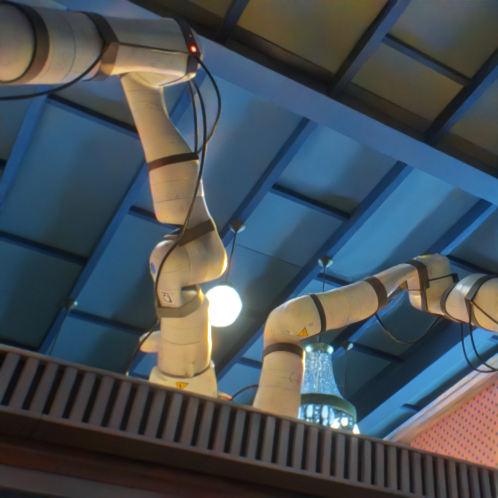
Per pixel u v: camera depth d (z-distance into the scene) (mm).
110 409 476
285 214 4181
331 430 561
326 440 553
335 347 5068
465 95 3520
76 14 851
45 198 3981
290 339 1166
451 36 3366
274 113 3639
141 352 4921
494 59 3407
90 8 2924
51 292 4584
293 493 552
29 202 3997
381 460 571
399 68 3481
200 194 1008
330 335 5110
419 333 5154
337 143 3807
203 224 998
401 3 3092
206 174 3917
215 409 519
